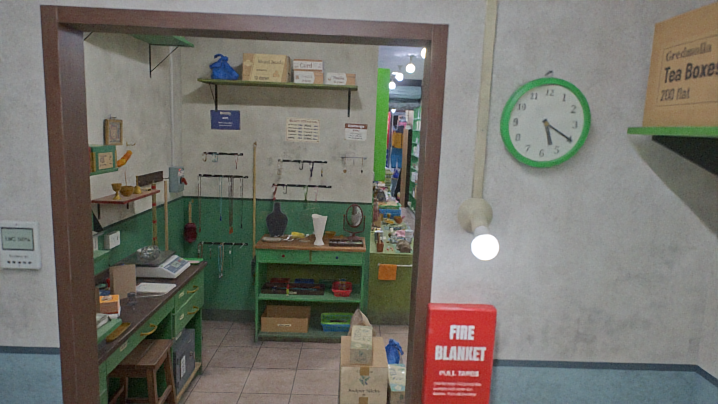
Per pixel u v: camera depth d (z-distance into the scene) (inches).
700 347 50.32
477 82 45.78
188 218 166.23
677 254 48.90
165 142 147.52
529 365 50.36
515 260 48.57
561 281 49.03
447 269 48.54
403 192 442.65
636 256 48.82
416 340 49.37
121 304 97.03
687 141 42.93
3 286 47.68
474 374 48.62
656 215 48.22
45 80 44.55
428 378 48.56
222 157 163.32
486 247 42.55
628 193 47.80
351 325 111.98
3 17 43.85
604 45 45.55
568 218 48.04
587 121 44.84
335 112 161.95
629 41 45.55
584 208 47.92
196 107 160.58
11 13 43.81
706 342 49.51
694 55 37.42
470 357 48.31
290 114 161.69
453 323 47.73
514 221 47.95
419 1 44.53
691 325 50.12
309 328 162.08
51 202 46.29
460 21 44.89
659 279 49.26
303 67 150.86
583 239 48.41
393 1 44.47
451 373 48.54
